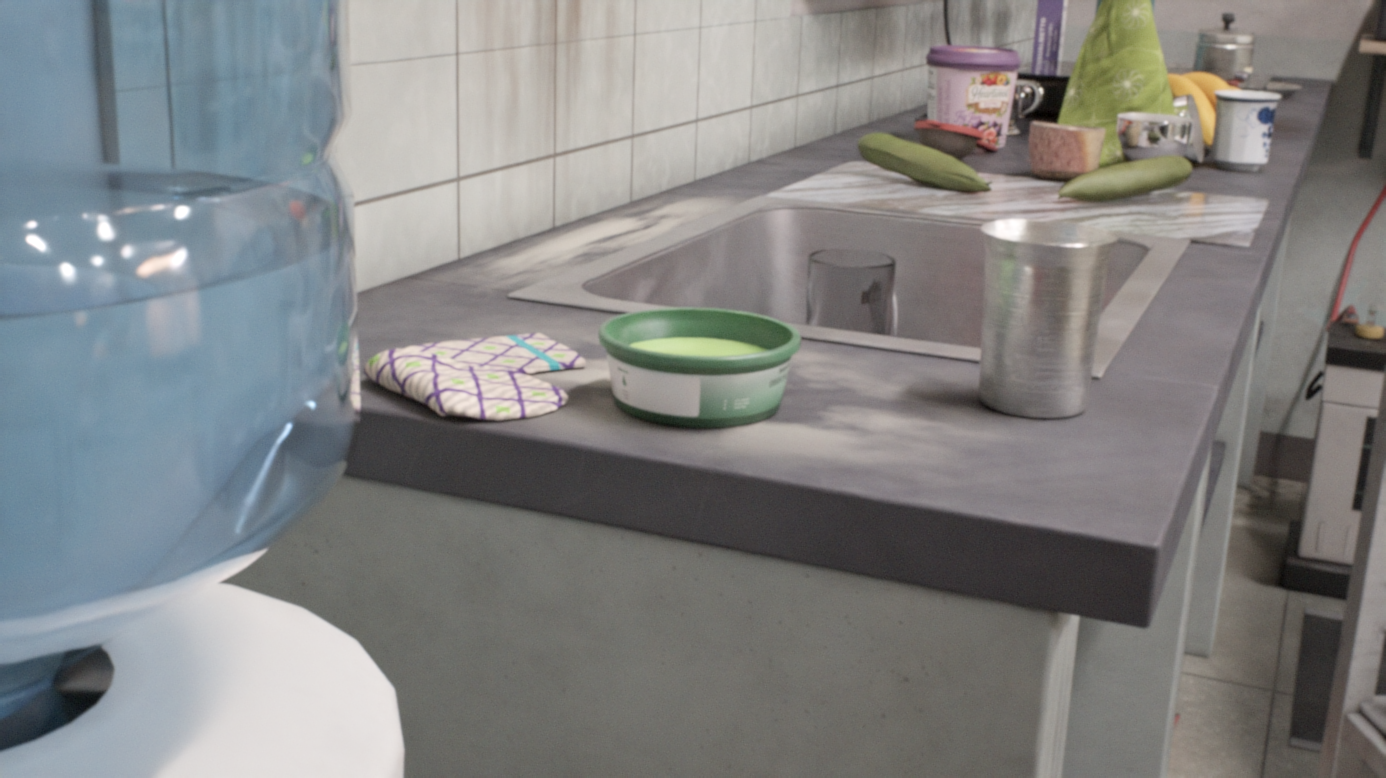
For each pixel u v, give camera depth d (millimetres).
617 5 1341
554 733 811
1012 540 680
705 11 1520
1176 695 1698
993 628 699
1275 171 1769
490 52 1157
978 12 2579
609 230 1287
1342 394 2641
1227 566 2838
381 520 821
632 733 792
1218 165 1773
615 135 1373
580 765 810
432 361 823
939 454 760
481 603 809
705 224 1313
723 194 1484
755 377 781
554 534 780
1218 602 2463
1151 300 1098
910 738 730
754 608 745
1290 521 3072
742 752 768
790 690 749
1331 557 2715
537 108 1236
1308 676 2415
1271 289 3126
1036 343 807
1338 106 3091
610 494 755
